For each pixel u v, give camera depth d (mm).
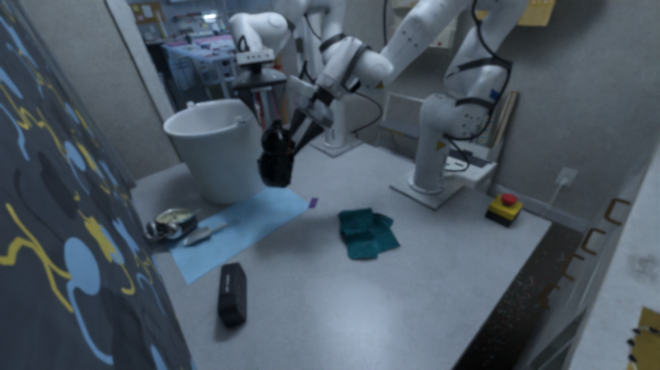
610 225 770
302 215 865
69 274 254
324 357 523
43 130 417
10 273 180
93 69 1078
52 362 172
